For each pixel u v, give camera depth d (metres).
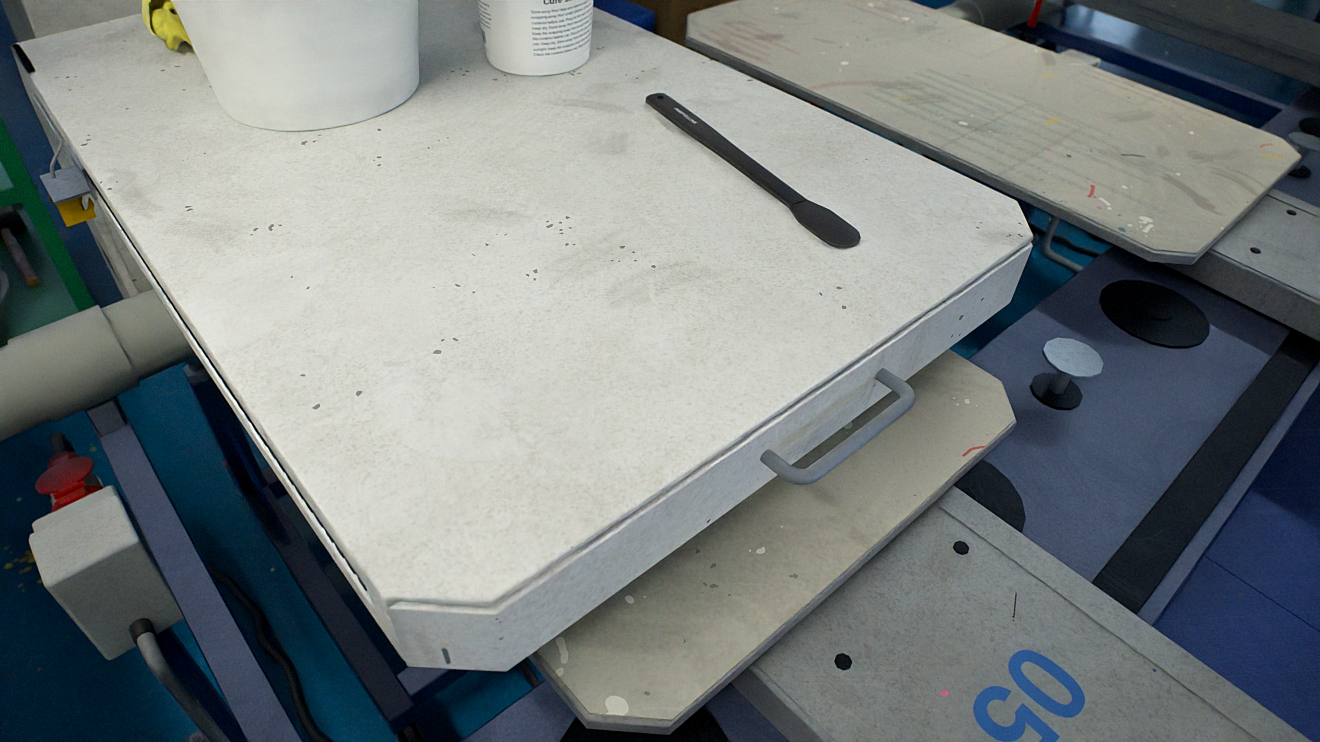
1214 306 0.942
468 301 0.571
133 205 0.651
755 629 0.524
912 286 0.601
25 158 2.650
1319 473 0.888
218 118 0.767
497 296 0.576
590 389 0.510
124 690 1.337
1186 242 0.886
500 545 0.422
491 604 0.399
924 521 0.626
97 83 0.823
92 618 0.915
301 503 0.497
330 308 0.560
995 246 0.645
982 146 1.034
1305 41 1.415
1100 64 3.555
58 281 1.883
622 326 0.556
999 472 0.736
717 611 0.533
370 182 0.686
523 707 0.566
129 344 0.921
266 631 1.431
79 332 0.896
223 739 1.079
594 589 0.461
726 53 1.229
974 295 0.630
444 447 0.470
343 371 0.514
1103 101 1.159
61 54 0.879
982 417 0.673
